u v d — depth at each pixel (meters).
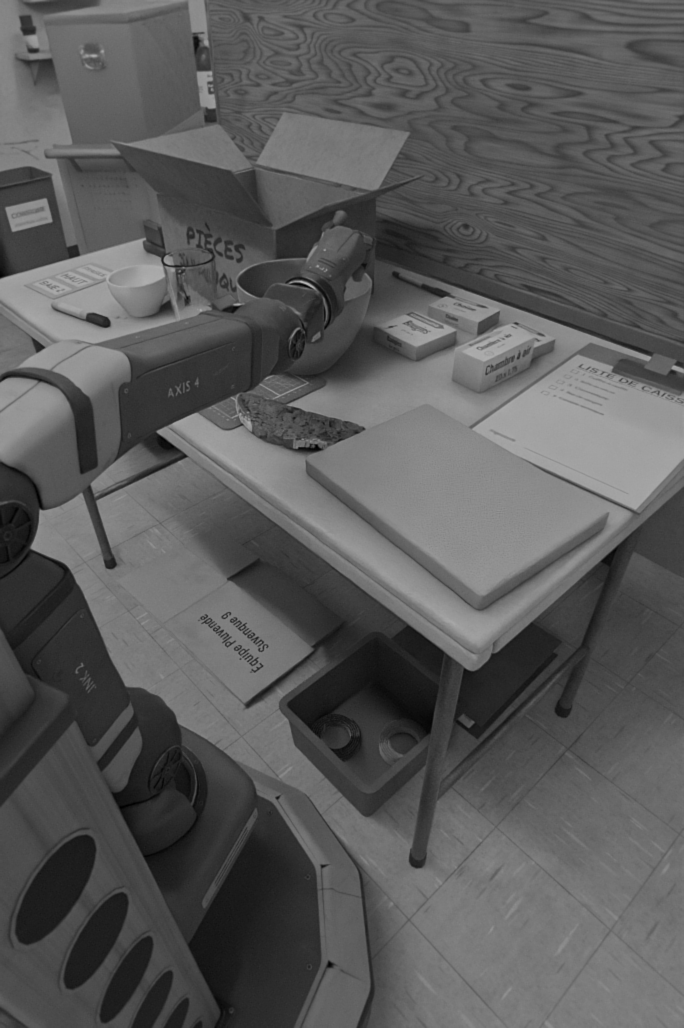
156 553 1.751
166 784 0.644
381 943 1.049
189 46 2.363
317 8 1.201
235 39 1.393
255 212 0.922
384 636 1.343
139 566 1.716
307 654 1.460
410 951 1.039
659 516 1.198
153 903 0.503
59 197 3.188
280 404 0.852
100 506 1.906
